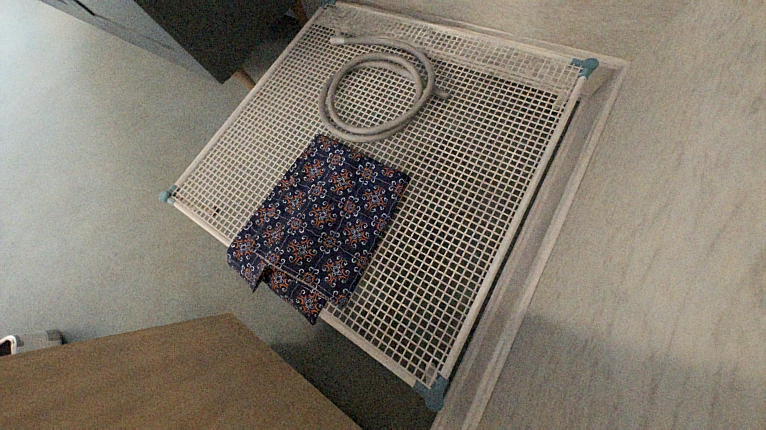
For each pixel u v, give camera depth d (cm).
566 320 26.6
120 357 24.9
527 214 49.7
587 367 20.9
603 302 22.9
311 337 48.9
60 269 64.7
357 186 42.7
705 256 16.4
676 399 14.0
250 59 79.1
